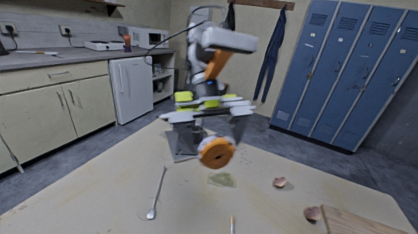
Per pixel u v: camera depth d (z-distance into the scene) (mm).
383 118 2082
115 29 2041
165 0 2665
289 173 681
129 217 433
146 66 1975
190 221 451
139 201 479
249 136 2170
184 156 663
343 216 509
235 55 2652
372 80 1649
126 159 618
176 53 3124
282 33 2135
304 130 2171
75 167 1316
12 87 991
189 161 663
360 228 478
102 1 1625
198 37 271
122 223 416
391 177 1792
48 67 1136
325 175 698
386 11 1411
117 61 1592
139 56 1902
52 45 1503
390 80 1581
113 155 624
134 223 421
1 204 964
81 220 404
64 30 1520
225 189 567
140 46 2145
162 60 2656
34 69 1067
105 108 1687
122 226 410
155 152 678
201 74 334
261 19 2289
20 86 1025
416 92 1836
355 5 1491
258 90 2646
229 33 233
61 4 1471
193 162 662
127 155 637
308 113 2068
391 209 573
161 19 2727
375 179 1727
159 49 2292
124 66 1686
